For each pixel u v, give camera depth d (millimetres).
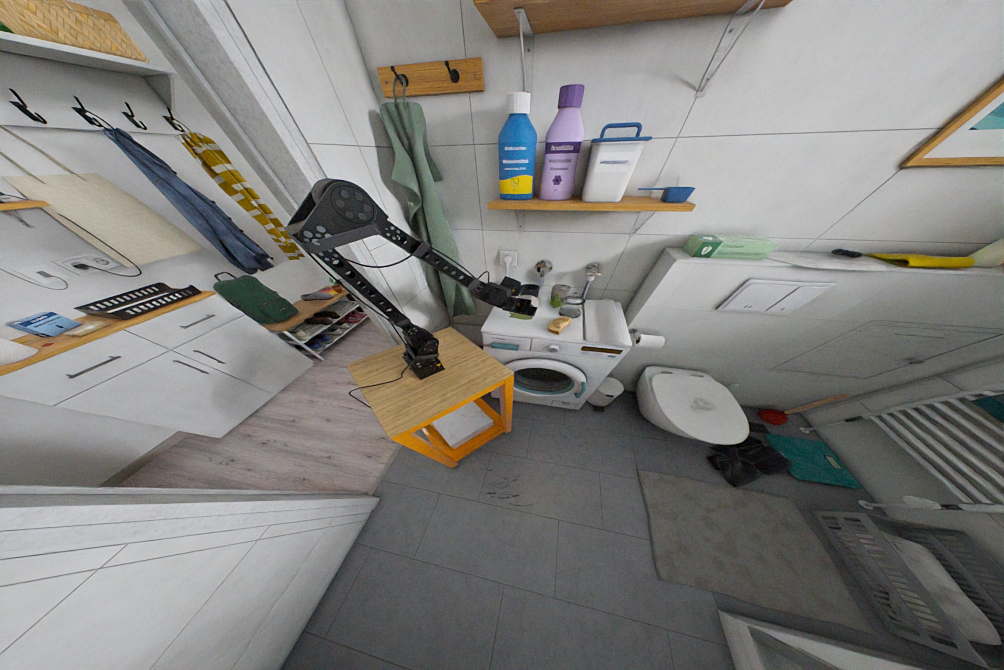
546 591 874
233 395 1371
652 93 569
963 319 764
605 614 828
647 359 1262
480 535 1008
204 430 1278
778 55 494
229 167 1300
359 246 709
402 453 1296
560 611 835
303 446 1340
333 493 922
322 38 509
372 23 555
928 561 880
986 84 480
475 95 626
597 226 855
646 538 989
